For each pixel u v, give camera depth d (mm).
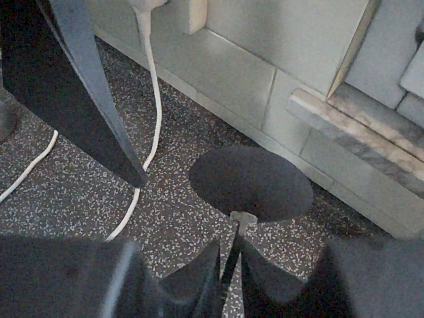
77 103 125
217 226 411
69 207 414
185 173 448
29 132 472
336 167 352
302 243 404
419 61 229
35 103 139
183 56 402
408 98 279
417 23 233
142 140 473
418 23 232
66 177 436
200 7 309
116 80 533
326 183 382
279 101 344
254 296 83
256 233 408
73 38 106
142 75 473
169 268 381
